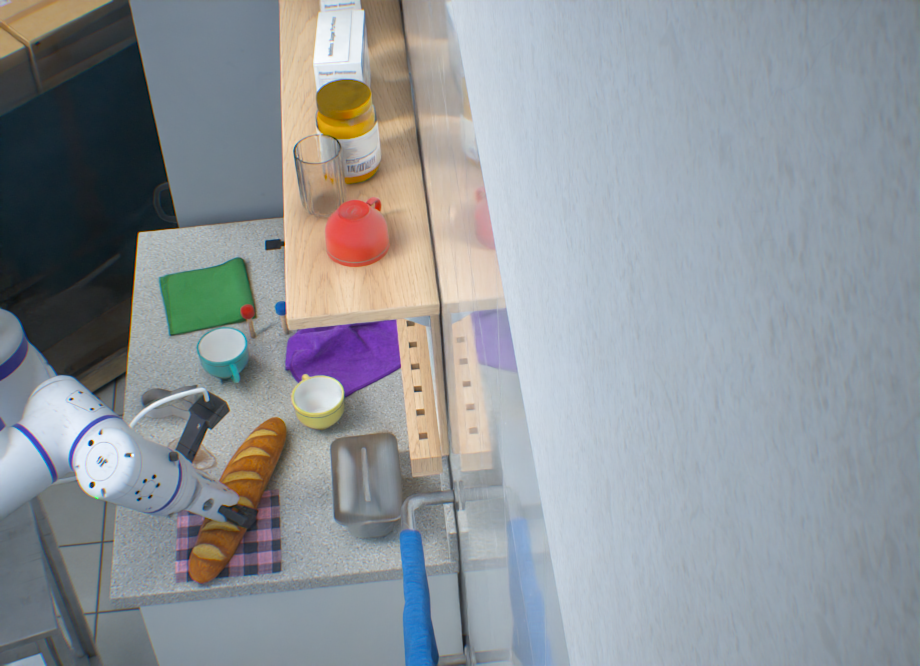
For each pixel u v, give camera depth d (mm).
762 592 268
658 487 372
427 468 2239
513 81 645
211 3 2596
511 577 1026
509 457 921
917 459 178
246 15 2620
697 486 321
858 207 191
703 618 329
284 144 2217
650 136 334
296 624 2383
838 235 201
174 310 2727
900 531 187
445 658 2290
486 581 1437
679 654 365
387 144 2205
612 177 396
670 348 337
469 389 1383
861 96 185
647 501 392
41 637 2357
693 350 310
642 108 340
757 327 253
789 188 224
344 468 2370
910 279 175
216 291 2762
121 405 3817
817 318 216
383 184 2139
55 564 2893
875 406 193
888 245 181
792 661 251
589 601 554
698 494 321
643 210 353
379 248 2013
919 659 184
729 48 252
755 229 247
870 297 190
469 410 1429
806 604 238
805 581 237
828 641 227
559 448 609
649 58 325
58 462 2108
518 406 806
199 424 2198
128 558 2339
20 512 2528
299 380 2594
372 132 2098
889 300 183
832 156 200
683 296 315
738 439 276
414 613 1877
